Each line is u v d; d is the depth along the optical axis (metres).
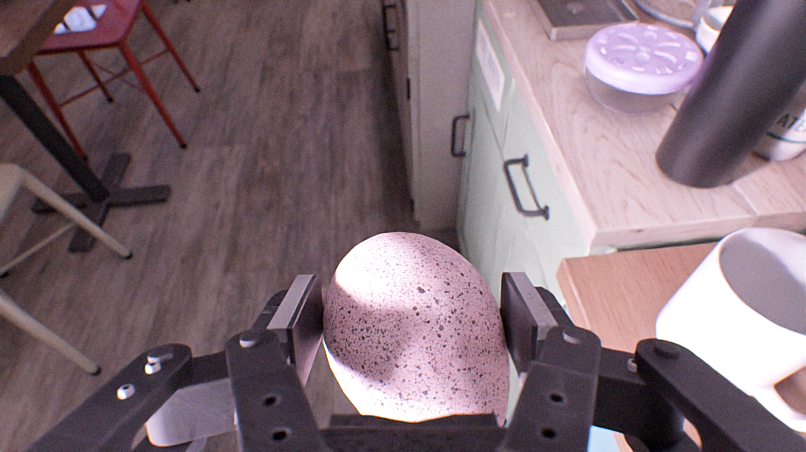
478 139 0.996
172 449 0.100
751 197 0.438
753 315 0.260
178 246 1.521
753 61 0.342
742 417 0.079
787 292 0.316
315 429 0.071
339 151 1.792
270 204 1.626
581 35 0.628
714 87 0.374
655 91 0.463
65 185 1.732
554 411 0.074
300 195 1.648
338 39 2.346
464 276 0.137
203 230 1.561
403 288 0.128
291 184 1.686
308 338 0.130
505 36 0.650
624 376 0.098
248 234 1.541
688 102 0.406
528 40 0.638
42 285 1.444
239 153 1.809
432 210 1.441
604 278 0.387
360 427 0.080
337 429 0.080
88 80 2.192
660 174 0.463
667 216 0.428
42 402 1.206
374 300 0.128
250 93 2.070
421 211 1.440
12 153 1.865
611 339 0.352
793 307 0.315
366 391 0.129
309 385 1.203
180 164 1.782
